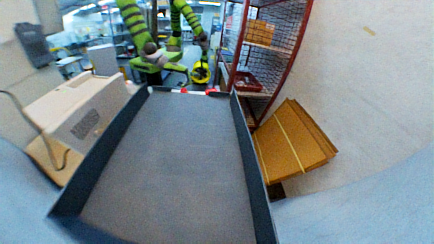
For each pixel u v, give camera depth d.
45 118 0.111
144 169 0.121
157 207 0.079
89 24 3.302
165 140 0.176
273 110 0.898
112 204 0.064
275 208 0.273
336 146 0.265
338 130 0.279
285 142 0.544
